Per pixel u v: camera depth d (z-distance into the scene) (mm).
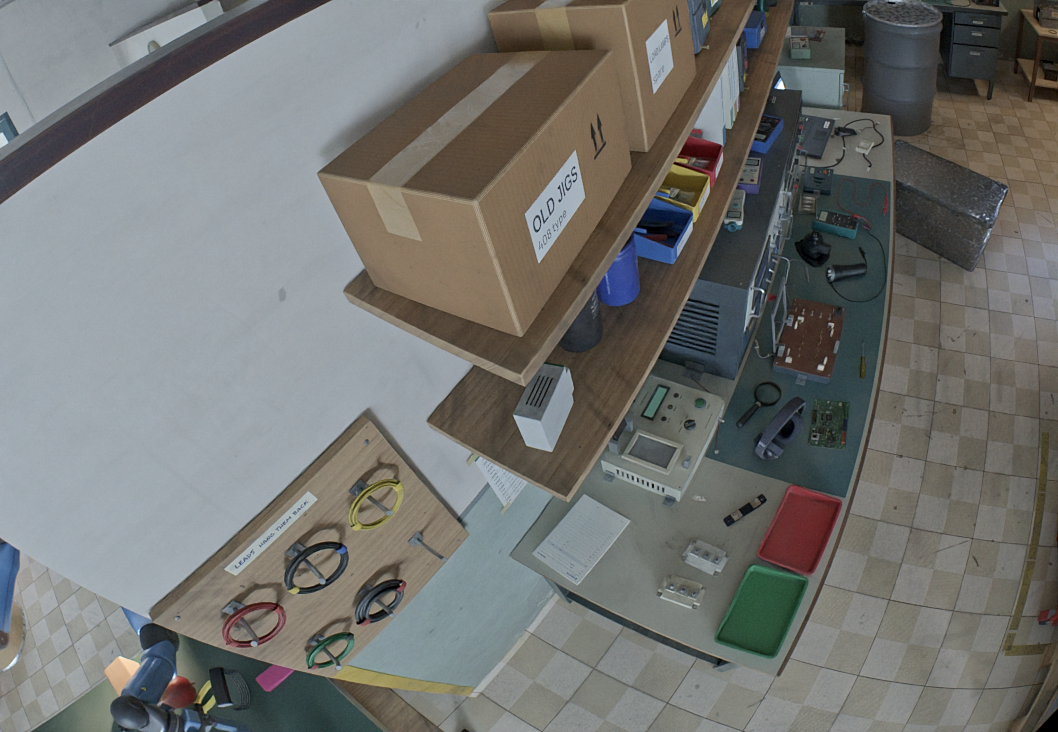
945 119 2664
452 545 804
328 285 578
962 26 2499
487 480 883
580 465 585
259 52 485
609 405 651
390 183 438
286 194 527
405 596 724
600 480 1139
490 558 967
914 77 2510
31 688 1019
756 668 561
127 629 1466
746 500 927
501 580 1036
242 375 503
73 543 346
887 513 1115
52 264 354
